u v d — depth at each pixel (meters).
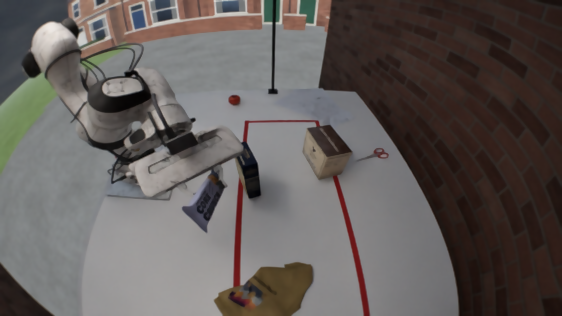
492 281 0.296
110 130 0.274
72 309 0.501
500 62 0.365
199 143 0.340
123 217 0.567
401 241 0.535
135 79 0.278
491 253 0.387
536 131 0.256
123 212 0.582
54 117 2.672
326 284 0.450
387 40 1.129
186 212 0.251
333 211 0.631
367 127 0.987
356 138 0.917
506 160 0.418
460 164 0.675
